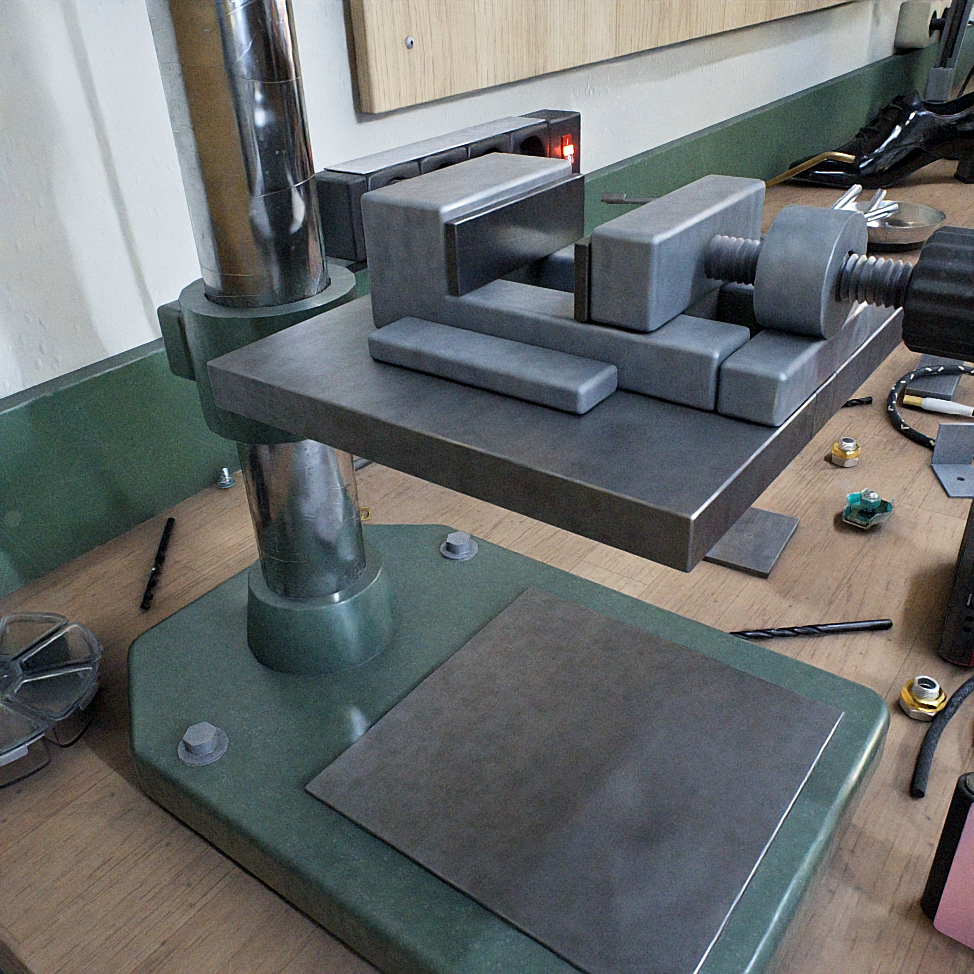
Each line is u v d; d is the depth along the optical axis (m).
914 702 0.398
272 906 0.338
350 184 0.599
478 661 0.400
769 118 1.166
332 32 0.604
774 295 0.216
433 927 0.297
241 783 0.352
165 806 0.372
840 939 0.317
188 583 0.512
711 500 0.188
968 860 0.298
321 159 0.626
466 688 0.386
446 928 0.297
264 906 0.338
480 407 0.229
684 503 0.187
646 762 0.348
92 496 0.535
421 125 0.694
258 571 0.415
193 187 0.315
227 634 0.429
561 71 0.817
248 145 0.303
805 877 0.308
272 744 0.368
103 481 0.538
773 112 1.171
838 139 1.395
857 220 0.214
